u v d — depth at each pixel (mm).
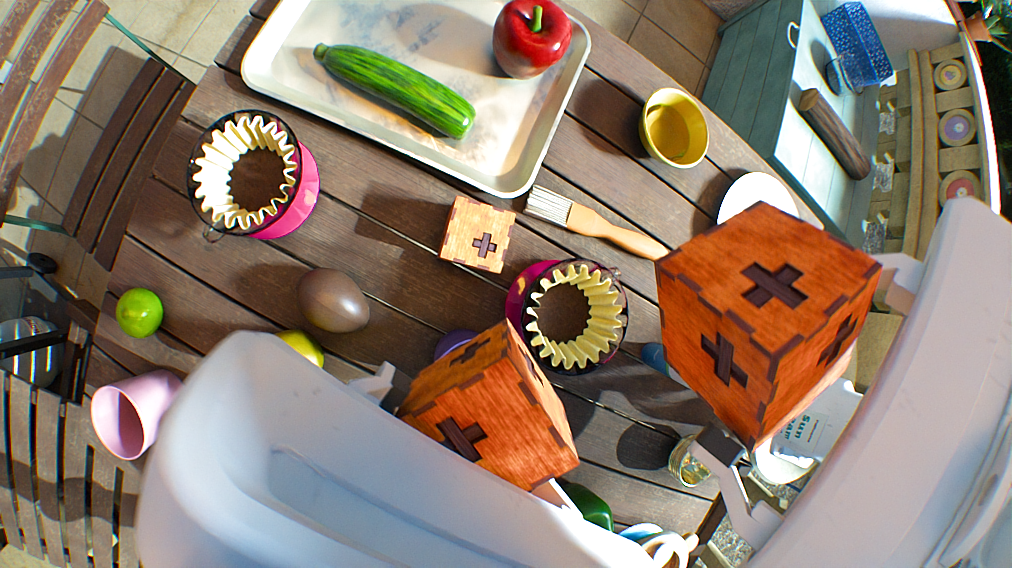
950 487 62
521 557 103
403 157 404
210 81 341
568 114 444
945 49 656
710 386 139
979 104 513
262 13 348
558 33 343
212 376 74
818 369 111
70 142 796
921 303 90
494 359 155
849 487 86
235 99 351
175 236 344
